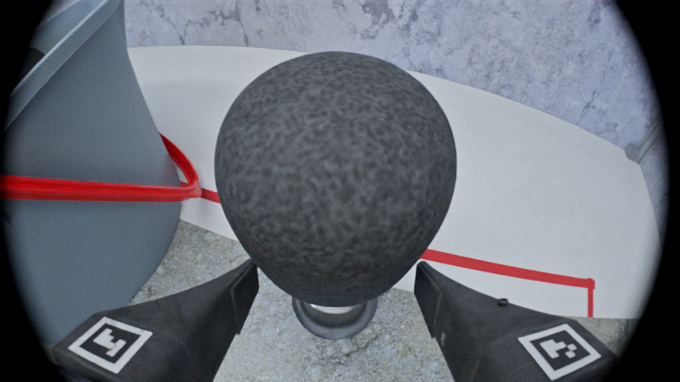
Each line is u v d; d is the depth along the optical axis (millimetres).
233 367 243
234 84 489
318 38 511
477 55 437
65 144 144
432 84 488
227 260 309
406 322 272
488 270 301
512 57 411
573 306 262
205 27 543
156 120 444
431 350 253
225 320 87
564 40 338
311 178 71
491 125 434
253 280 121
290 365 247
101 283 220
